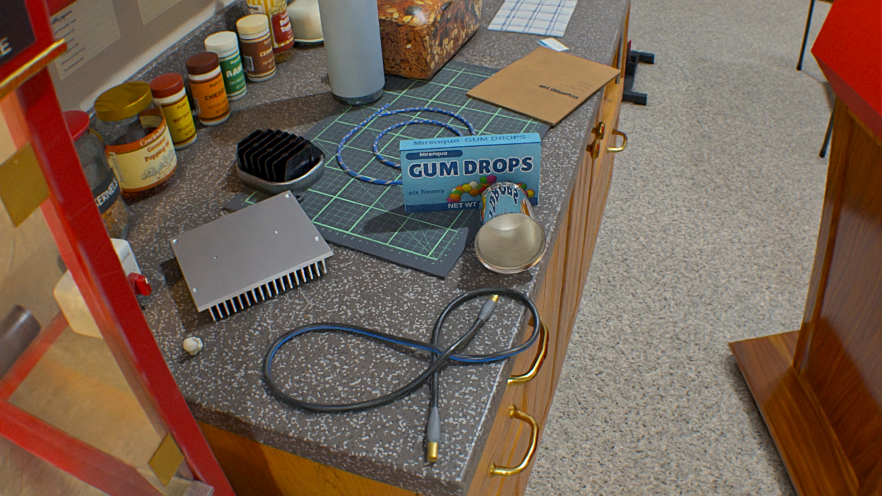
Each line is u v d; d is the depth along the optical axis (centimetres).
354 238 76.3
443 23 101.3
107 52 85.6
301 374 62.5
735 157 245.9
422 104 98.2
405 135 92.0
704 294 193.4
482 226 68.3
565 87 99.8
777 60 309.9
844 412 139.5
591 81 101.4
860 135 114.1
